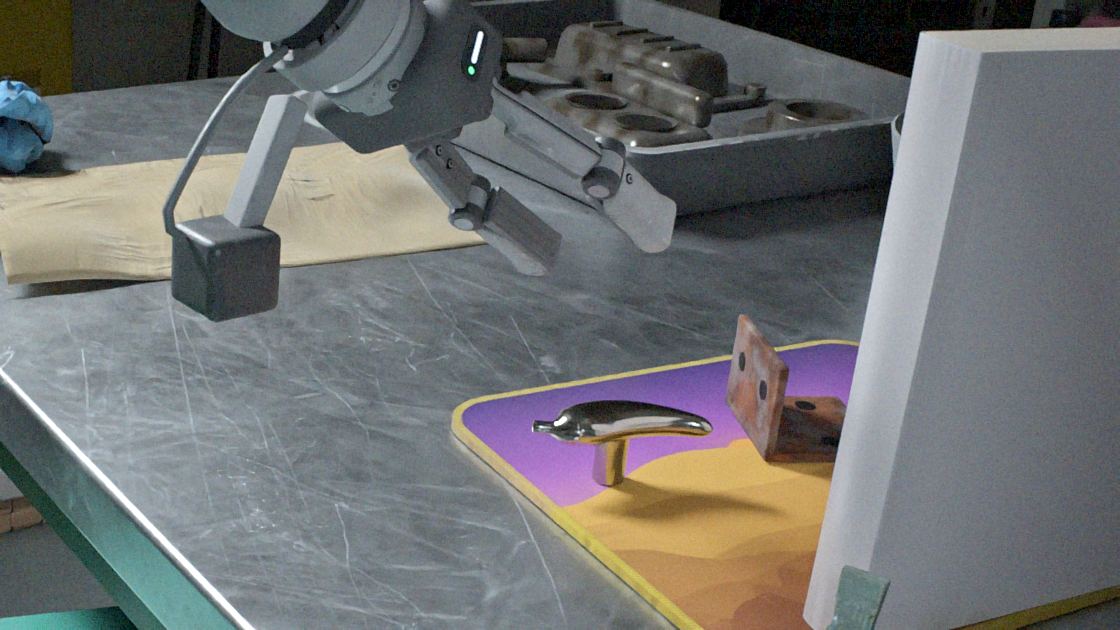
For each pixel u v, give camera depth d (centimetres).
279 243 44.1
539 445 60.5
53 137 96.4
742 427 62.4
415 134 47.3
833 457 60.0
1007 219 42.7
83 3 319.8
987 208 42.2
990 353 44.8
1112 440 49.0
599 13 123.1
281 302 73.6
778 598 51.3
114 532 57.2
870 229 87.7
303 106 44.7
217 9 43.8
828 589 48.6
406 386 65.8
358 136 48.2
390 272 77.7
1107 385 47.7
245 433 61.2
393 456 60.1
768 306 76.1
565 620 50.4
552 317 73.4
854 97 106.1
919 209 42.5
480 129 95.0
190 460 59.0
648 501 56.9
